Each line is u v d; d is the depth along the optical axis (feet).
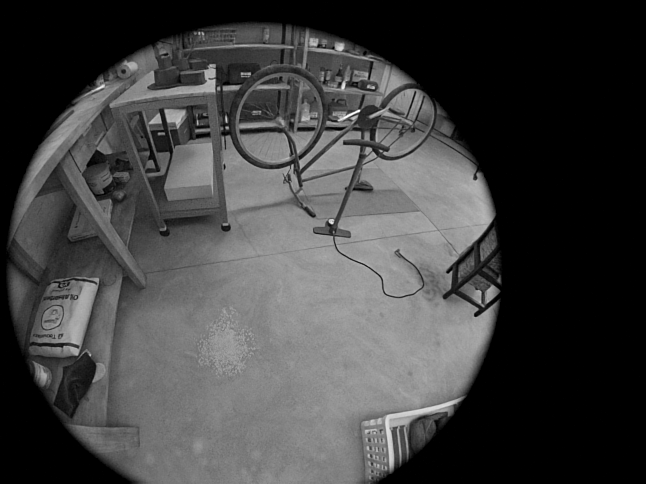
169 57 2.909
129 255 3.695
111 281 3.443
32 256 3.471
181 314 3.920
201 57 6.969
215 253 4.782
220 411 3.021
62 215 4.514
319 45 6.767
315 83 3.767
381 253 4.851
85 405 2.345
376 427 2.408
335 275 4.473
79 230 3.926
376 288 4.295
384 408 3.013
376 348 3.578
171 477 2.468
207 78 3.416
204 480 2.477
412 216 5.685
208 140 8.178
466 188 6.884
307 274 4.479
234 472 2.556
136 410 2.969
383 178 6.774
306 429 2.885
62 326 2.662
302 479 2.498
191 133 8.624
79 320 2.805
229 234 5.134
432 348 3.542
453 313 3.942
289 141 4.885
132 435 2.583
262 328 3.787
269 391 3.196
